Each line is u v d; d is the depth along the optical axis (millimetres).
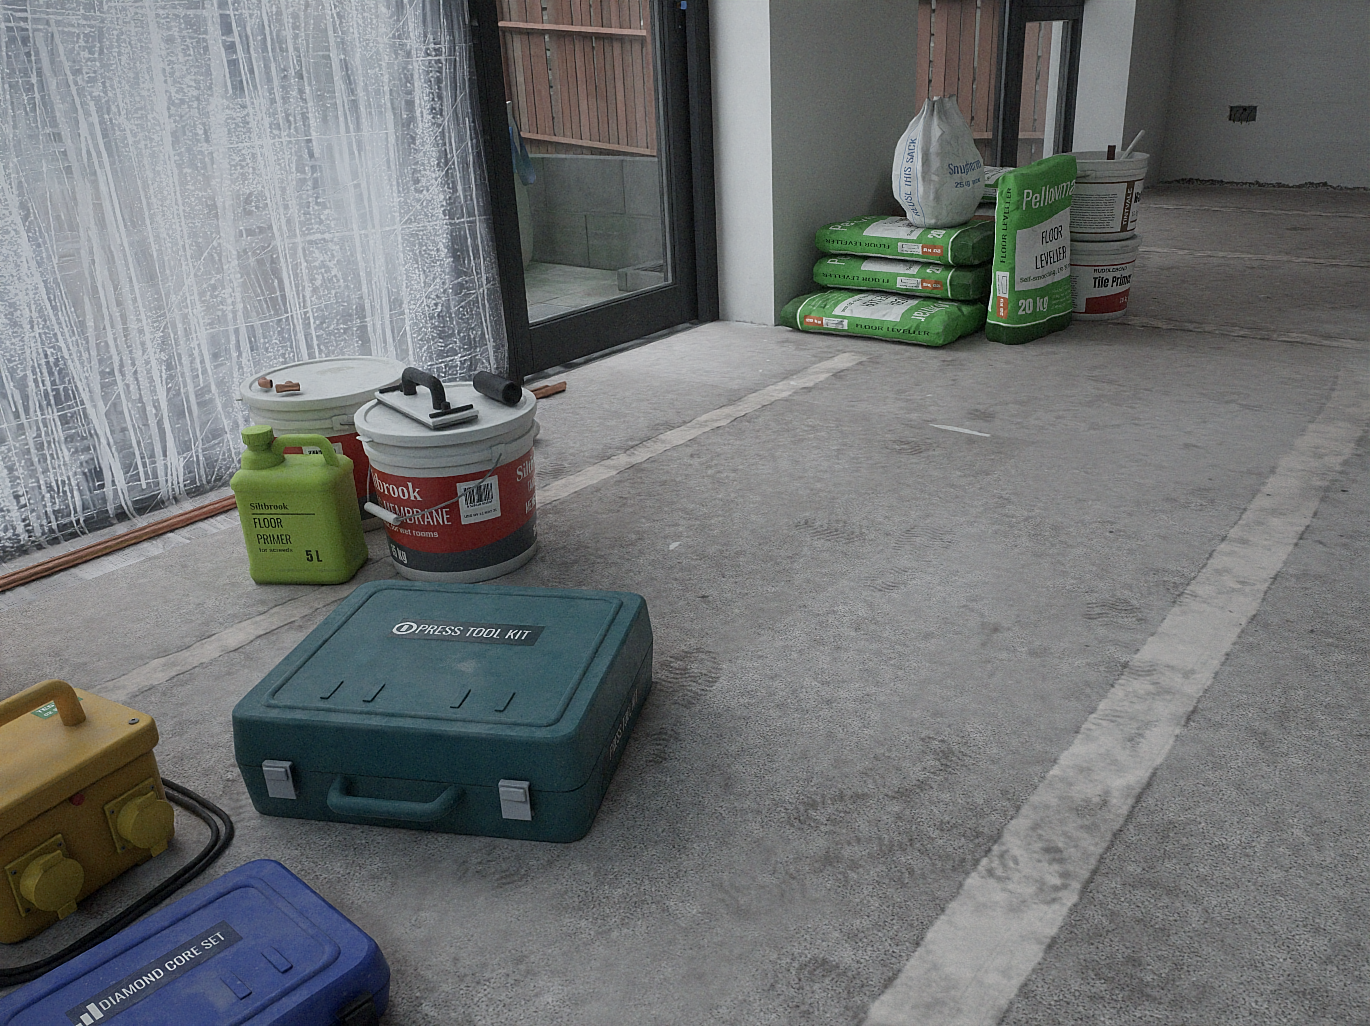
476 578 2040
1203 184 6387
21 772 1250
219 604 2011
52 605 2036
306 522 2013
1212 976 1138
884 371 3195
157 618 1971
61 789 1246
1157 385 2963
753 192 3613
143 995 1071
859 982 1150
